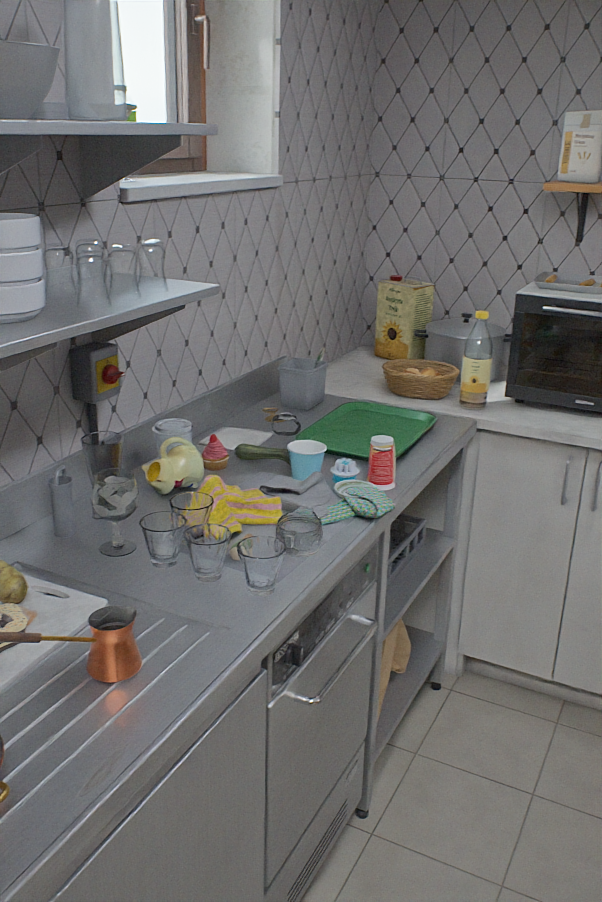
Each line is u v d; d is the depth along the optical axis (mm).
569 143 2499
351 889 1970
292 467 1920
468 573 2588
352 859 2050
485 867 2038
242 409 2392
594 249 2693
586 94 2569
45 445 1715
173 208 1957
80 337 1750
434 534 2499
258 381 2447
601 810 2218
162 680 1243
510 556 2507
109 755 1085
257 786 1448
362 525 1728
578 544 2399
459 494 2431
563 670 2543
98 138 1620
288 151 2393
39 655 1268
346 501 1796
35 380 1656
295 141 2419
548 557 2453
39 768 1069
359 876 2004
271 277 2437
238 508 1735
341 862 2041
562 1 2521
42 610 1384
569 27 2534
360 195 2898
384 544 1885
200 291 1632
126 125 1354
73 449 1795
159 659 1291
